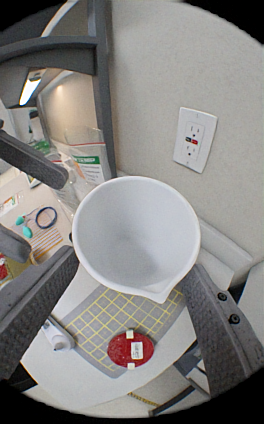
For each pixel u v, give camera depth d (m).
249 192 0.153
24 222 0.365
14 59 0.055
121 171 0.409
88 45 0.106
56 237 0.328
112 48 0.141
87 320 0.188
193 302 0.055
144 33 0.081
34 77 0.173
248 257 0.184
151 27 0.063
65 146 0.633
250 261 0.177
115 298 0.224
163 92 0.170
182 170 0.251
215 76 0.088
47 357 0.106
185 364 0.343
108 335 0.166
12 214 0.395
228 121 0.124
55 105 0.496
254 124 0.092
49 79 0.274
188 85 0.130
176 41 0.072
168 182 0.300
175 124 0.200
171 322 0.177
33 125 0.732
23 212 0.400
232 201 0.191
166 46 0.090
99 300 0.220
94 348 0.143
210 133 0.157
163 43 0.087
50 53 0.088
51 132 0.772
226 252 0.228
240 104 0.091
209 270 0.245
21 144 0.094
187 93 0.142
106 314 0.199
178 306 0.199
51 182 0.117
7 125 0.837
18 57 0.056
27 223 0.362
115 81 0.214
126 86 0.209
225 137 0.144
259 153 0.109
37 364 0.081
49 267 0.056
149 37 0.086
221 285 0.212
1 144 0.082
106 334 0.168
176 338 0.150
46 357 0.105
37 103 0.567
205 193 0.235
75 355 0.126
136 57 0.139
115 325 0.182
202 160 0.198
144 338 0.150
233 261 0.218
